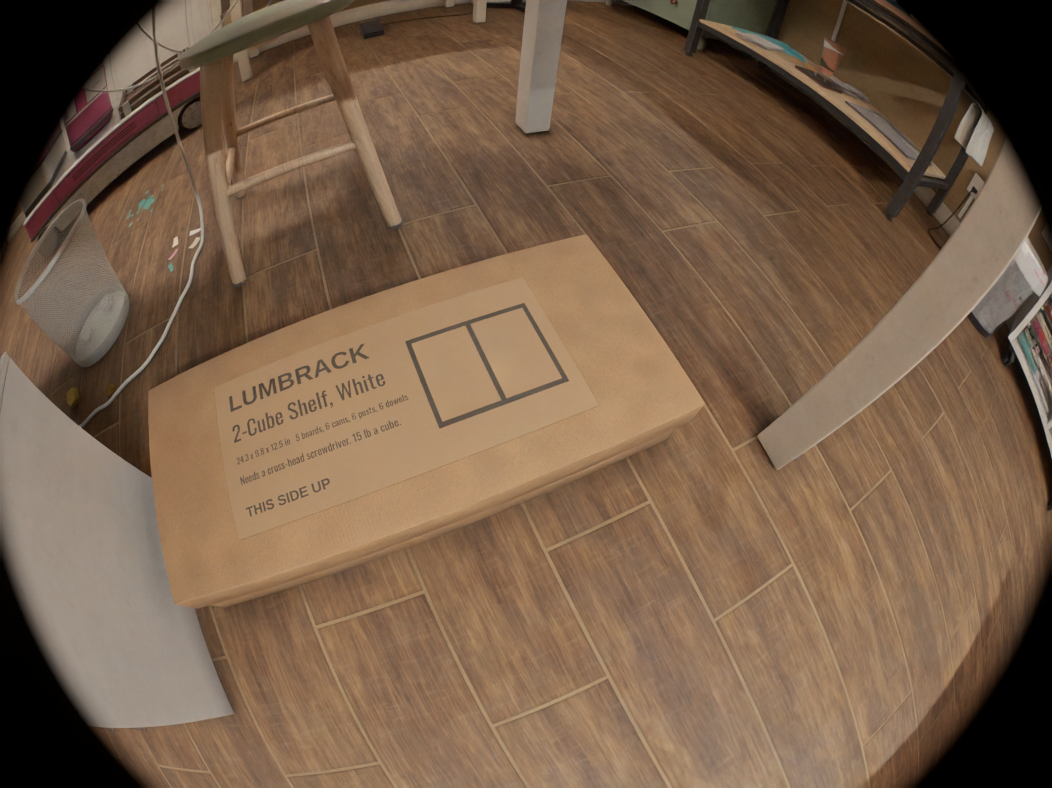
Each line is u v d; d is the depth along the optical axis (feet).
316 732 1.341
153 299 2.226
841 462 2.070
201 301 2.233
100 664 0.643
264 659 1.458
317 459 1.498
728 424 2.119
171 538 1.289
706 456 2.035
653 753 1.411
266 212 2.595
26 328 2.042
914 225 3.496
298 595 1.613
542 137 3.118
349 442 1.537
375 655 1.543
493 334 1.780
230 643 1.459
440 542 1.780
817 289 2.646
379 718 1.418
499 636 1.627
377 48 4.147
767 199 3.066
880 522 1.921
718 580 1.774
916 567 1.796
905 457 2.116
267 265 2.373
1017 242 0.523
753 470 2.018
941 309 0.936
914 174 2.738
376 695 1.464
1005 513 1.961
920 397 2.341
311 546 1.362
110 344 2.024
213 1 2.962
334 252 2.435
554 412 1.650
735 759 1.374
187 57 1.080
